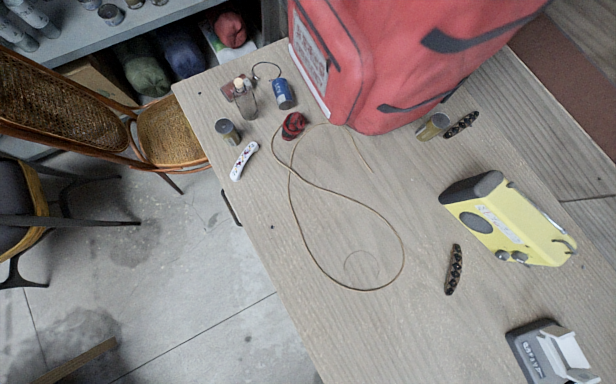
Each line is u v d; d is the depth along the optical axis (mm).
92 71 961
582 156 378
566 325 390
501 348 382
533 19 347
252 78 487
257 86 483
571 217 438
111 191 1243
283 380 1061
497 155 455
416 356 378
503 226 345
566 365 358
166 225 1207
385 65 264
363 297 397
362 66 276
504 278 406
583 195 403
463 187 374
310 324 387
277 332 1103
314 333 384
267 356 1081
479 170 448
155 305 1123
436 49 224
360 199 433
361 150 455
